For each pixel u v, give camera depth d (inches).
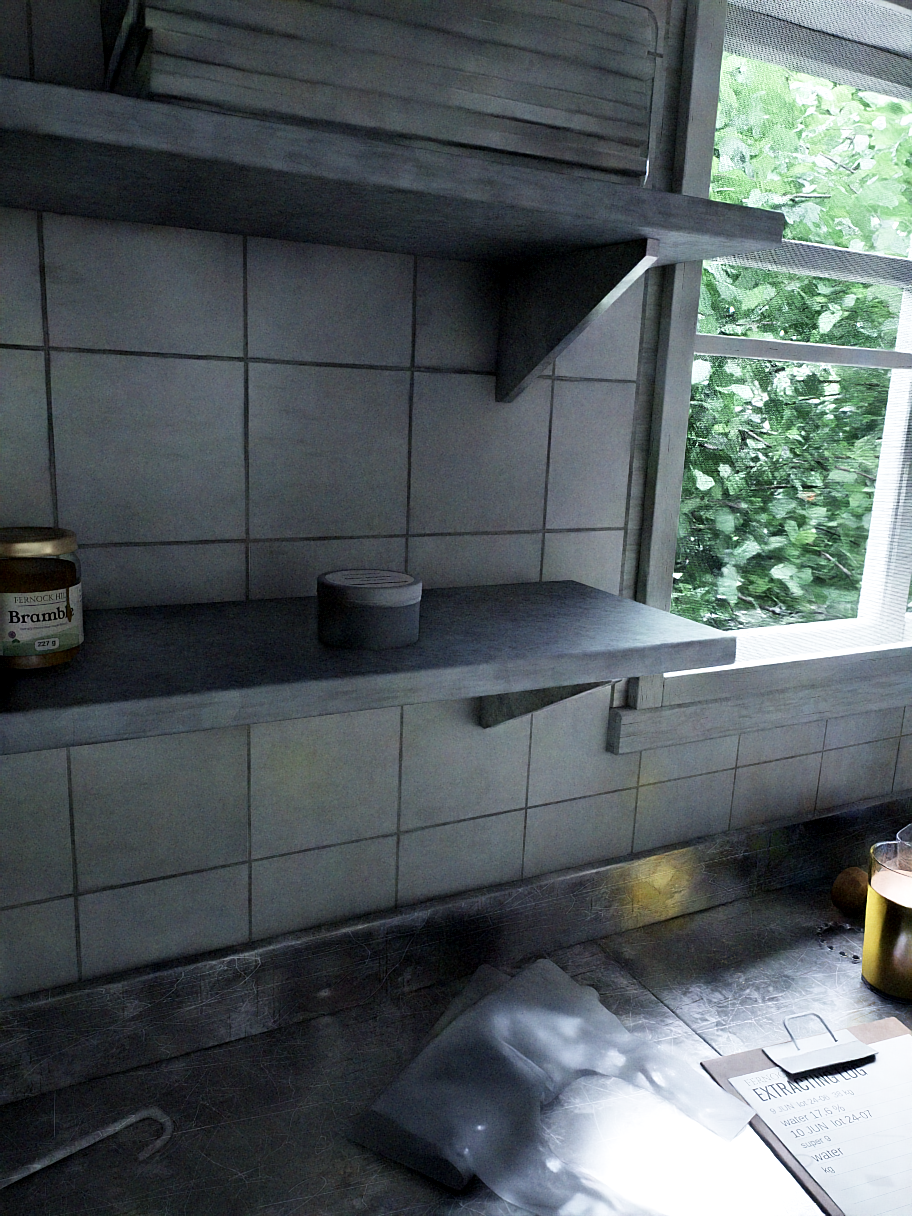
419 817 37.03
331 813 35.15
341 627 26.06
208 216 26.00
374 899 36.88
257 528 31.48
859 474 102.00
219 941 34.15
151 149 18.96
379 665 24.65
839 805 48.75
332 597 26.00
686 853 43.35
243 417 30.47
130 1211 27.17
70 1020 31.31
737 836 44.79
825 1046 35.12
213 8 20.01
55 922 31.19
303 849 34.93
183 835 32.62
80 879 31.27
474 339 33.67
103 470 28.84
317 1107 31.41
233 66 20.58
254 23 20.42
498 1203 27.98
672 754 42.71
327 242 29.67
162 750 31.62
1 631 21.87
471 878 38.89
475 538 35.47
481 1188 28.48
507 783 38.69
